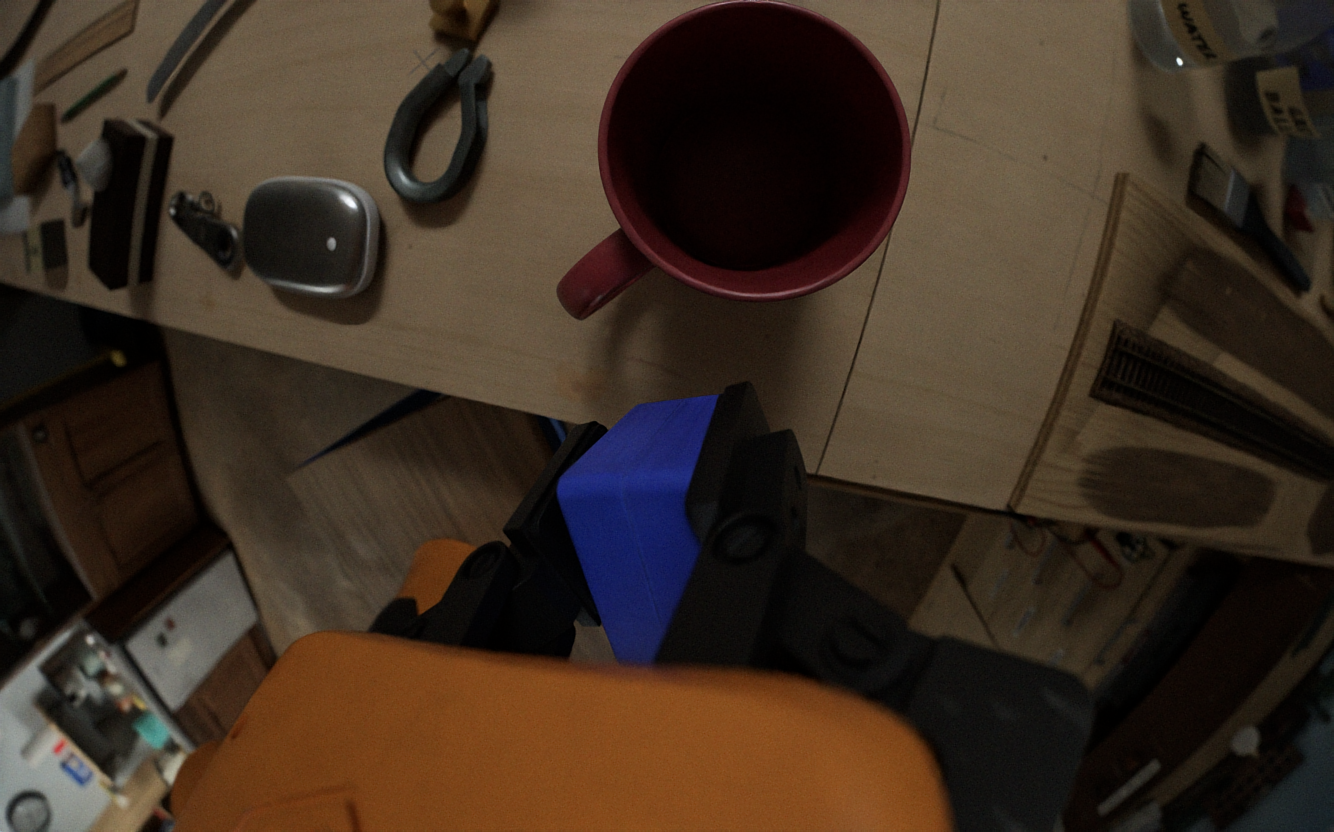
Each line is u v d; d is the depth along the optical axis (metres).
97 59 0.147
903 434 0.234
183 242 0.214
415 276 0.219
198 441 1.601
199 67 0.166
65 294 0.235
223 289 0.227
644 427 0.109
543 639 0.089
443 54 0.175
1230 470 0.211
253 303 0.229
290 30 0.164
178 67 0.164
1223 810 0.462
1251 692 0.338
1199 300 0.175
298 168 0.197
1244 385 0.186
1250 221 0.151
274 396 1.461
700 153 0.187
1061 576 0.894
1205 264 0.166
